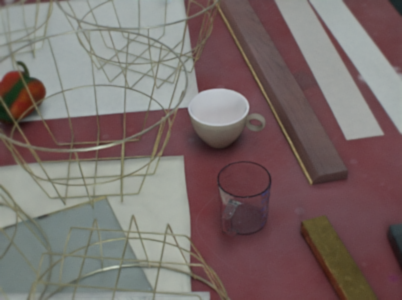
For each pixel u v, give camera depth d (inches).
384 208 41.98
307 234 39.90
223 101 46.55
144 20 57.22
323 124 47.53
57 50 54.66
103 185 44.07
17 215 37.57
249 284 38.41
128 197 43.28
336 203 42.41
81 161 45.67
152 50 54.18
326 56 52.94
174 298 37.80
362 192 42.98
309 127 46.33
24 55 54.37
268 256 39.74
